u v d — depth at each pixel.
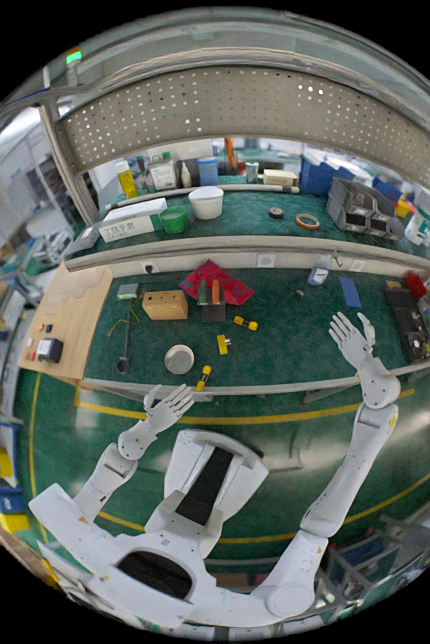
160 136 0.447
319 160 2.061
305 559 0.159
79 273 1.066
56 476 0.963
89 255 0.554
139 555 0.136
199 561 0.175
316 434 1.212
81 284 1.010
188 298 0.856
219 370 0.695
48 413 1.279
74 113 0.239
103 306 0.930
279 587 0.090
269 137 0.436
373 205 0.442
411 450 0.972
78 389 1.422
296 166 2.133
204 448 0.849
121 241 0.564
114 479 0.357
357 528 0.715
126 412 1.341
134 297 0.863
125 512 0.908
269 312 0.803
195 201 0.521
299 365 0.688
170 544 0.206
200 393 0.680
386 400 0.310
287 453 1.165
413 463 0.898
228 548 0.780
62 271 1.107
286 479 1.066
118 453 0.407
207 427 1.291
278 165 2.389
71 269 0.597
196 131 0.447
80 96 0.677
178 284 0.899
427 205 0.578
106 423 1.288
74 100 0.667
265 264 0.901
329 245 0.545
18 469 0.852
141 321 0.809
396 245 0.530
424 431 1.023
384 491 0.847
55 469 1.000
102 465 0.357
